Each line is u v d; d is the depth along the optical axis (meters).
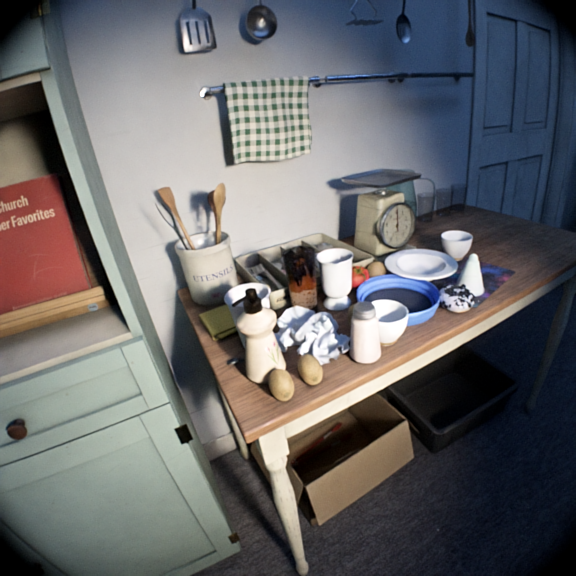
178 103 0.789
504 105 1.428
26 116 0.636
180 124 0.810
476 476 1.098
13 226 0.542
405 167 1.188
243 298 0.515
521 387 1.409
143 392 0.578
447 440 1.185
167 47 0.727
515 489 1.028
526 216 1.855
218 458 1.303
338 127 1.009
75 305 0.566
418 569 0.875
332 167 1.054
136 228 0.859
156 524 0.735
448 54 1.083
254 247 1.037
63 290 0.576
